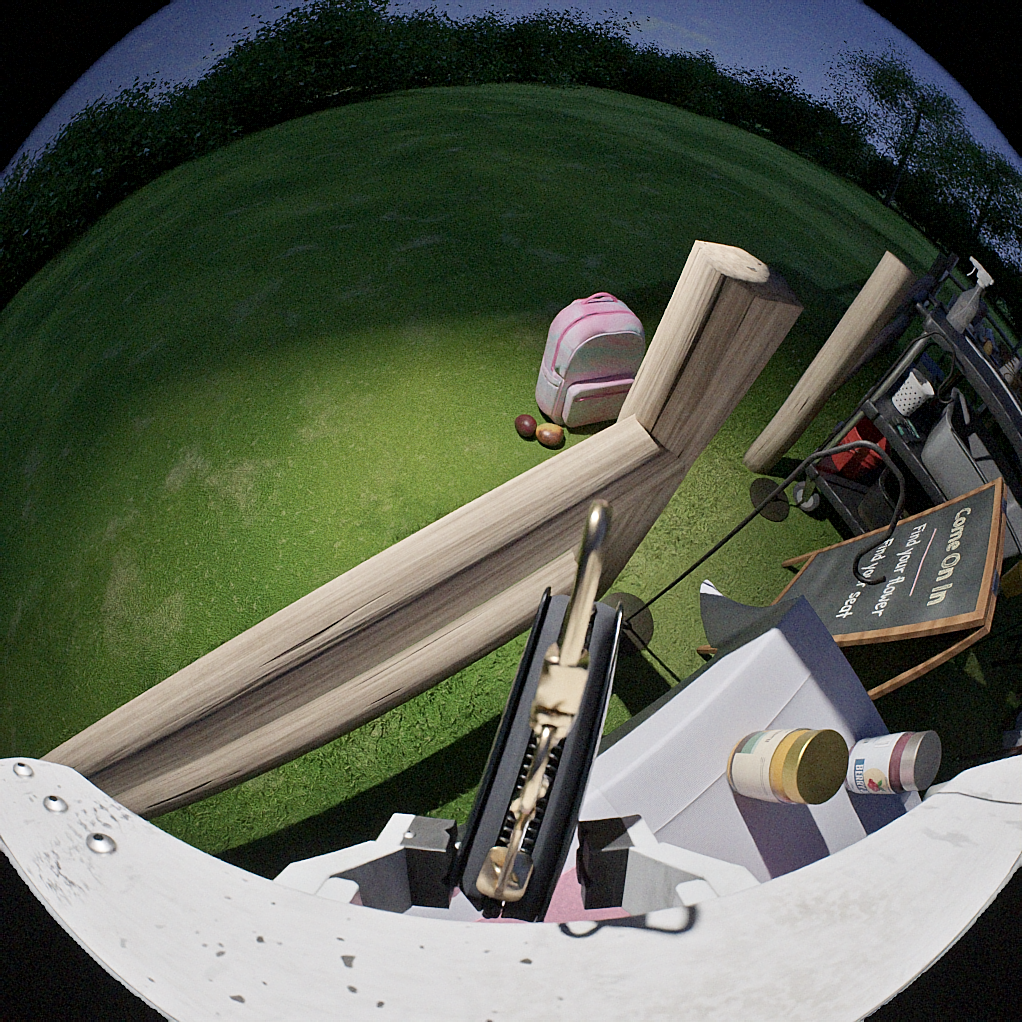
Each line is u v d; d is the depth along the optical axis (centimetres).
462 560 38.6
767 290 27.6
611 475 44.0
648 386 43.3
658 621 116.2
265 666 32.1
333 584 36.0
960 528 51.9
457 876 5.7
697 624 116.1
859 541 92.0
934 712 97.0
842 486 120.6
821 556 105.5
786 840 29.2
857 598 69.3
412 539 38.6
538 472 42.9
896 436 86.0
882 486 100.4
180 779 54.6
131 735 26.0
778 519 134.4
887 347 207.2
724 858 28.9
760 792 27.4
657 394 42.3
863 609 63.8
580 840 7.2
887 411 92.8
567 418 139.1
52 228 322.2
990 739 83.3
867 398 85.9
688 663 110.4
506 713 7.5
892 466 31.3
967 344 65.7
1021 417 55.5
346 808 85.6
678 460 49.0
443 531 39.3
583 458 44.3
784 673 38.8
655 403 43.3
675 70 1053.2
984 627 30.7
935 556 54.3
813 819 30.0
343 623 34.9
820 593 85.8
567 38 885.0
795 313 27.9
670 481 50.6
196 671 30.4
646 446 46.1
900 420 89.1
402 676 72.8
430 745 96.6
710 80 1004.9
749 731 35.8
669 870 5.2
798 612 42.3
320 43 453.3
